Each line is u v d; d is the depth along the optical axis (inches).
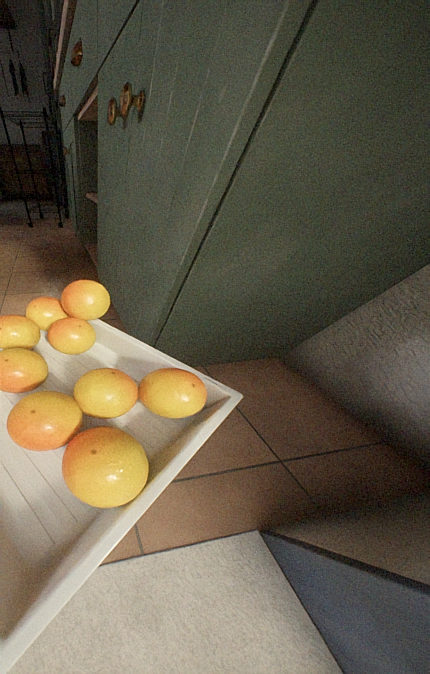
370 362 16.79
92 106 24.36
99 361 12.04
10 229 74.91
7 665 3.75
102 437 6.10
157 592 10.50
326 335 19.37
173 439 8.54
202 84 7.19
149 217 12.82
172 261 11.12
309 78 5.55
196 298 12.75
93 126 32.07
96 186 38.92
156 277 13.34
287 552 10.58
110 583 10.72
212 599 10.34
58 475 7.50
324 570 8.88
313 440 16.63
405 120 6.64
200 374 9.14
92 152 34.68
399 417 15.76
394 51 5.36
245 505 13.37
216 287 12.15
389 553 8.20
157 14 8.81
